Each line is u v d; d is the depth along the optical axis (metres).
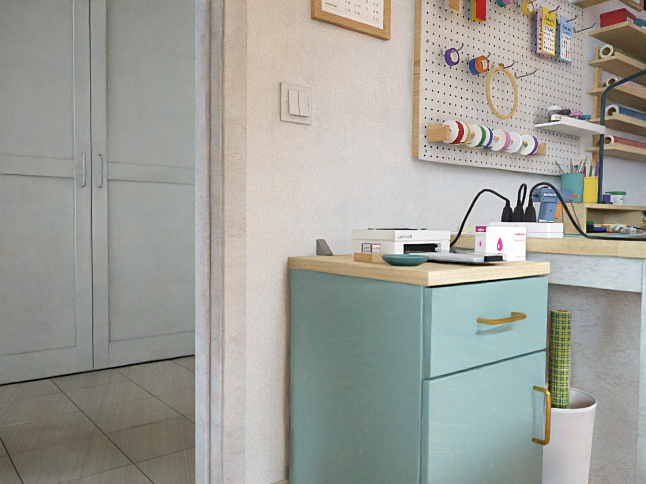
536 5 1.795
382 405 1.019
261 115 1.206
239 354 1.181
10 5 2.495
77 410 2.229
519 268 1.086
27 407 2.258
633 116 2.144
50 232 2.639
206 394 1.200
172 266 3.031
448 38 1.528
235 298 1.169
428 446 0.937
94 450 1.847
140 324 2.933
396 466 0.994
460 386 0.984
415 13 1.489
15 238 2.547
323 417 1.160
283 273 1.260
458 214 1.649
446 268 0.979
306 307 1.200
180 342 3.071
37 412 2.202
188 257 3.088
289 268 1.270
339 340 1.113
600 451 1.620
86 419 2.130
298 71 1.262
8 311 2.542
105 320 2.810
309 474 1.204
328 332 1.141
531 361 1.128
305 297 1.202
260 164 1.210
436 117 1.511
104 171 2.776
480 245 1.165
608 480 1.603
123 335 2.879
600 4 2.142
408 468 0.971
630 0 2.263
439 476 0.957
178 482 1.631
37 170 2.585
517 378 1.098
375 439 1.036
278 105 1.232
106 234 2.795
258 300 1.221
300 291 1.216
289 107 1.233
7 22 2.490
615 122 2.098
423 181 1.545
